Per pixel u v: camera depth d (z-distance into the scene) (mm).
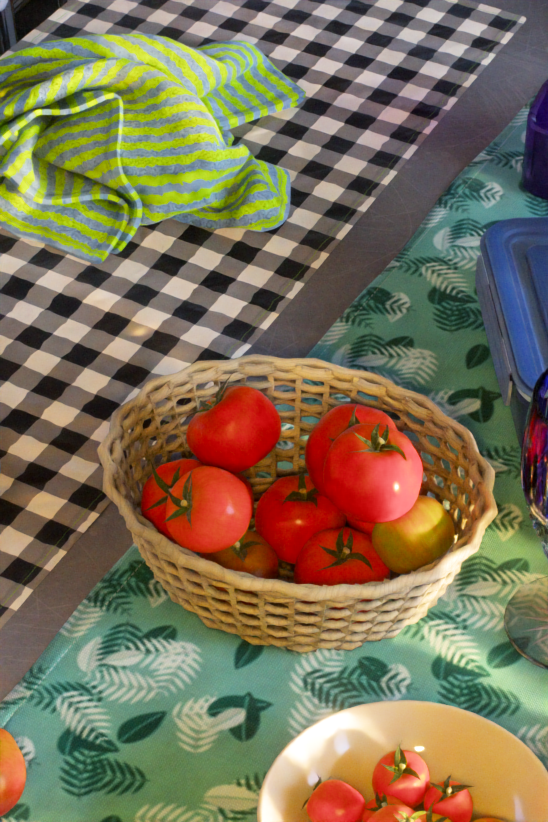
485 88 1794
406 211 1661
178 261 1606
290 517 1337
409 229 1643
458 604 1350
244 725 1273
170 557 1267
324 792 1180
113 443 1339
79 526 1395
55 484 1424
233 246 1621
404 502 1269
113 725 1270
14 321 1550
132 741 1262
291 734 1268
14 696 1285
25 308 1561
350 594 1247
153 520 1318
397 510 1270
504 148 1726
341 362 1523
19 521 1397
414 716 1228
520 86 1798
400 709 1228
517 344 1432
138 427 1366
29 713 1276
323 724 1216
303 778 1205
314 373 1395
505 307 1461
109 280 1588
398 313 1565
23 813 1219
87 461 1441
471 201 1671
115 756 1253
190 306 1567
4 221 1629
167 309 1564
